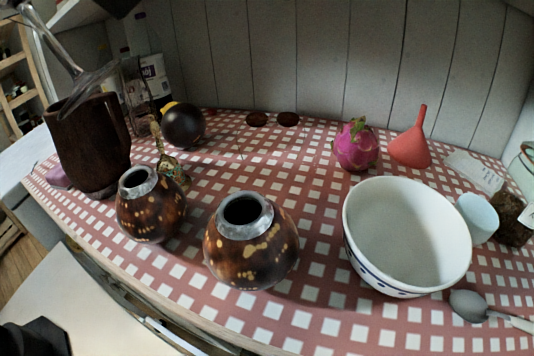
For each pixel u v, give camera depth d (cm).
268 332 17.5
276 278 17.6
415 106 40.6
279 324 18.1
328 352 15.5
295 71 47.1
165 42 52.6
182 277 22.2
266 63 48.3
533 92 21.7
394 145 37.7
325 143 42.5
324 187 32.5
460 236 16.6
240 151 39.3
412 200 22.9
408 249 21.9
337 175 34.6
